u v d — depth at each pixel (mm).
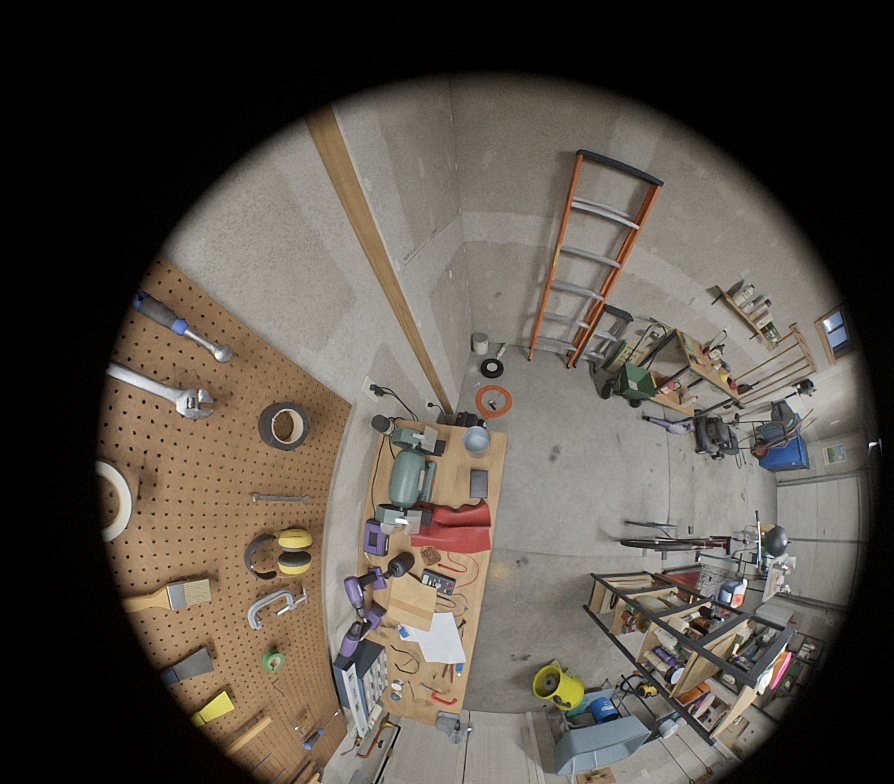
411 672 563
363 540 690
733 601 662
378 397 707
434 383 1229
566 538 1535
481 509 688
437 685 549
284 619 256
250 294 121
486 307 1462
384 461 754
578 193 391
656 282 757
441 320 943
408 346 843
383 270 425
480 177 383
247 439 212
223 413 149
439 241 583
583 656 1279
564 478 1634
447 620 626
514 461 1666
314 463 420
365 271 392
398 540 692
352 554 642
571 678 1070
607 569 1467
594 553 1502
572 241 721
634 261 691
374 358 620
